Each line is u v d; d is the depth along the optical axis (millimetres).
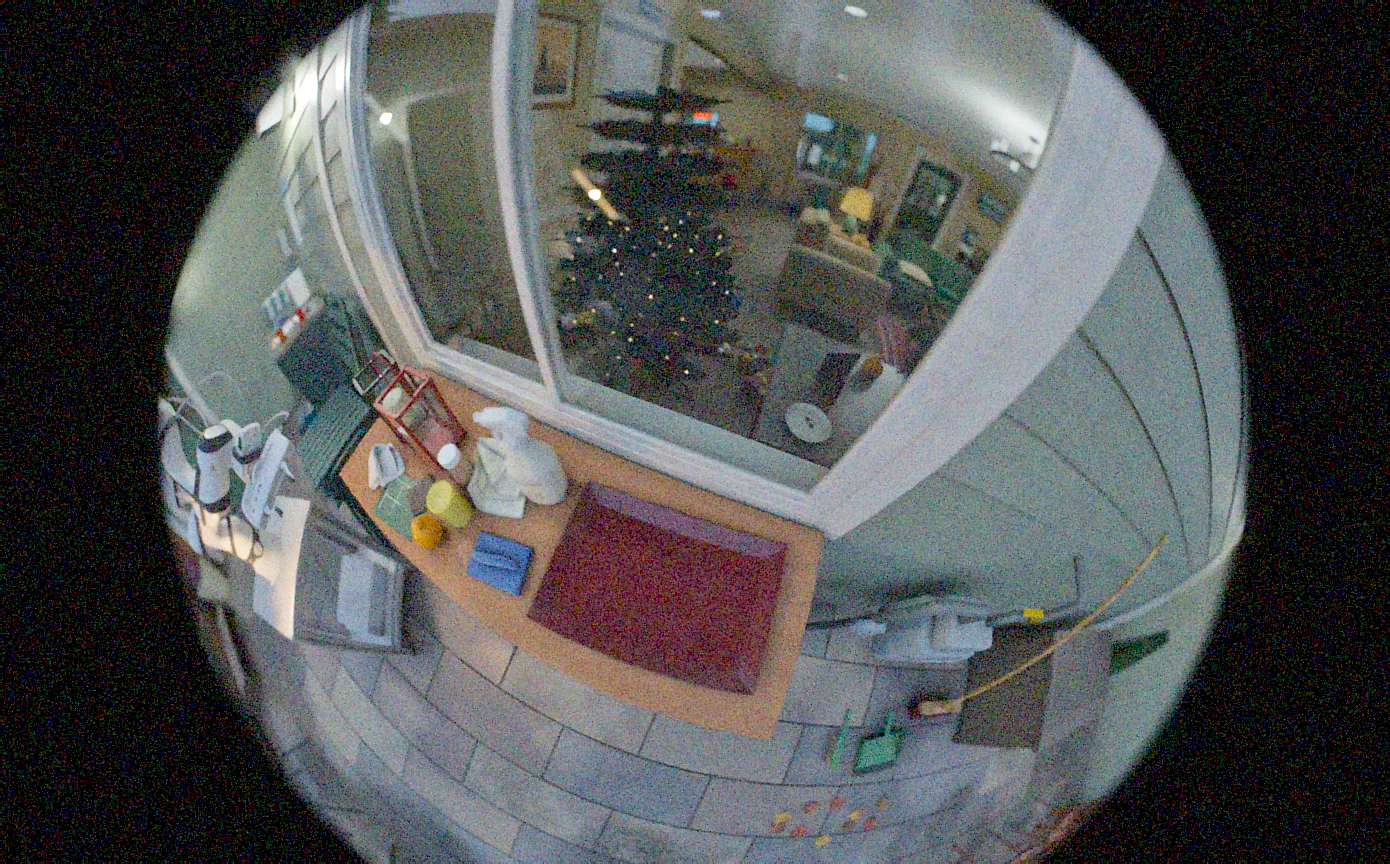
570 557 524
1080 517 314
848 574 844
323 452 581
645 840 466
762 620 501
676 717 390
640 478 650
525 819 412
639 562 545
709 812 593
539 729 720
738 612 515
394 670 633
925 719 828
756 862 399
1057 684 405
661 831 509
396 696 560
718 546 585
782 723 867
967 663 987
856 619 696
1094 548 338
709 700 416
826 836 474
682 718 390
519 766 589
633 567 538
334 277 554
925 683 949
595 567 526
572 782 603
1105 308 117
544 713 768
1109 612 577
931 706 794
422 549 459
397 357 804
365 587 640
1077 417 217
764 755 777
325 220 322
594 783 621
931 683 945
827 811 576
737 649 474
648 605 502
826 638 1097
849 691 952
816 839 470
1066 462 272
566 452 656
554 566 500
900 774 654
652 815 561
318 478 526
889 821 470
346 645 382
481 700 721
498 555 474
